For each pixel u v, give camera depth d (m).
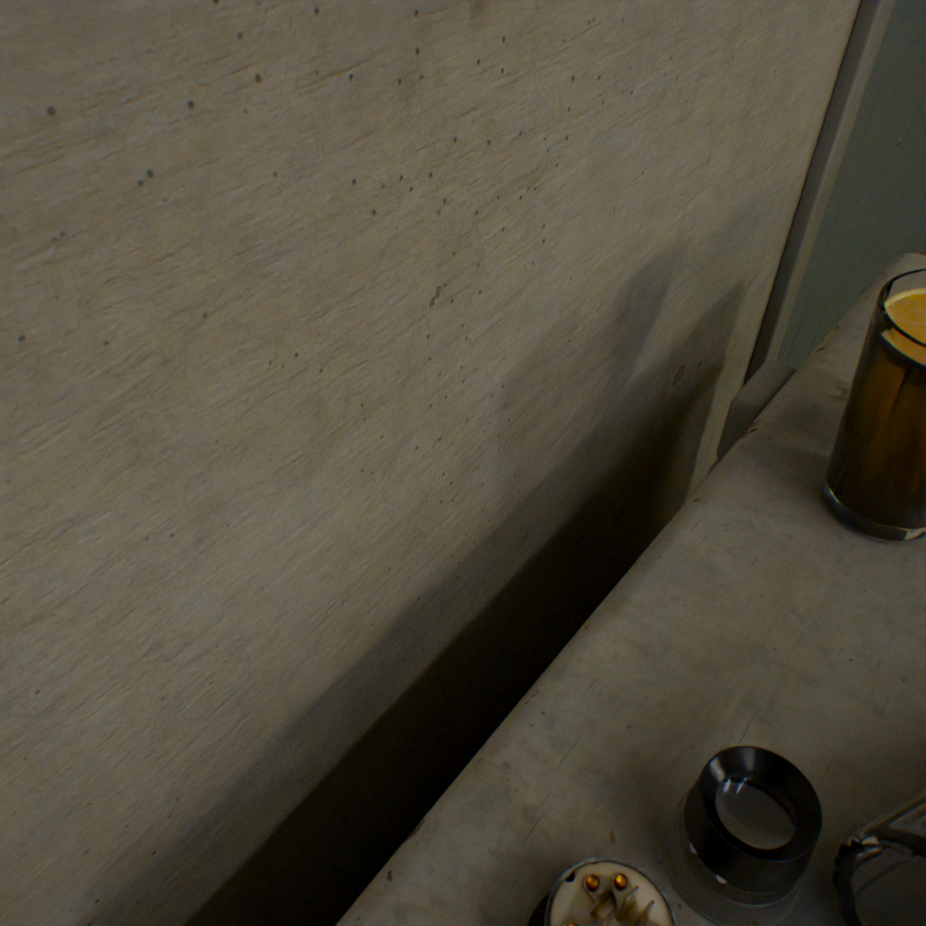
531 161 0.382
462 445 0.447
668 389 0.696
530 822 0.335
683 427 0.781
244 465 0.314
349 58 0.272
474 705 0.647
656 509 0.831
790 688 0.379
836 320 1.148
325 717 0.455
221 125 0.245
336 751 0.485
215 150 0.247
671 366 0.676
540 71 0.358
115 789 0.338
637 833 0.332
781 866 0.281
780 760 0.304
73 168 0.216
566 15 0.356
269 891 0.496
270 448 0.322
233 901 0.464
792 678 0.383
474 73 0.324
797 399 0.524
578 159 0.416
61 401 0.242
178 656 0.333
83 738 0.310
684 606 0.411
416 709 0.556
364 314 0.333
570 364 0.516
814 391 0.530
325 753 0.475
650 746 0.358
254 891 0.480
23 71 0.198
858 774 0.351
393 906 0.313
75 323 0.235
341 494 0.374
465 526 0.494
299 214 0.283
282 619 0.380
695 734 0.363
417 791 0.628
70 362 0.239
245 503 0.324
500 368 0.444
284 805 0.462
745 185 0.626
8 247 0.212
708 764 0.302
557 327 0.479
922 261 0.641
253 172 0.261
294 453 0.335
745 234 0.676
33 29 0.196
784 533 0.445
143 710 0.330
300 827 0.491
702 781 0.298
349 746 0.496
